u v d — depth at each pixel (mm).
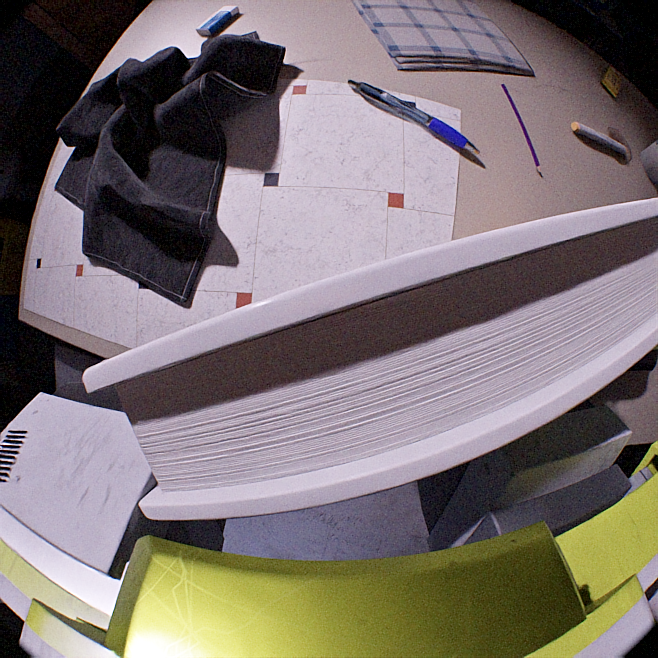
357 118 224
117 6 441
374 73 219
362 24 212
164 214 203
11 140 768
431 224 229
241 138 230
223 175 234
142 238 236
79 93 947
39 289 253
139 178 228
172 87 189
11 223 783
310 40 218
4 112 566
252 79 214
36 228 248
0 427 981
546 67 200
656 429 228
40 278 252
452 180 225
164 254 237
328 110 225
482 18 194
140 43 222
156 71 165
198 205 232
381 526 302
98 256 238
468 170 224
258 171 232
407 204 229
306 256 236
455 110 218
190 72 179
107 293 247
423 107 219
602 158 208
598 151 208
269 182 232
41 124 973
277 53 200
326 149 228
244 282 240
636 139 195
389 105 214
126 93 177
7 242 792
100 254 238
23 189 794
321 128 226
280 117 227
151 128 227
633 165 202
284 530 308
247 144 230
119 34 639
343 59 219
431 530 57
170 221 210
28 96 690
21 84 556
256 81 216
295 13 214
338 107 224
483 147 221
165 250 237
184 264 237
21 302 259
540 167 218
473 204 226
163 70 168
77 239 245
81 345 255
